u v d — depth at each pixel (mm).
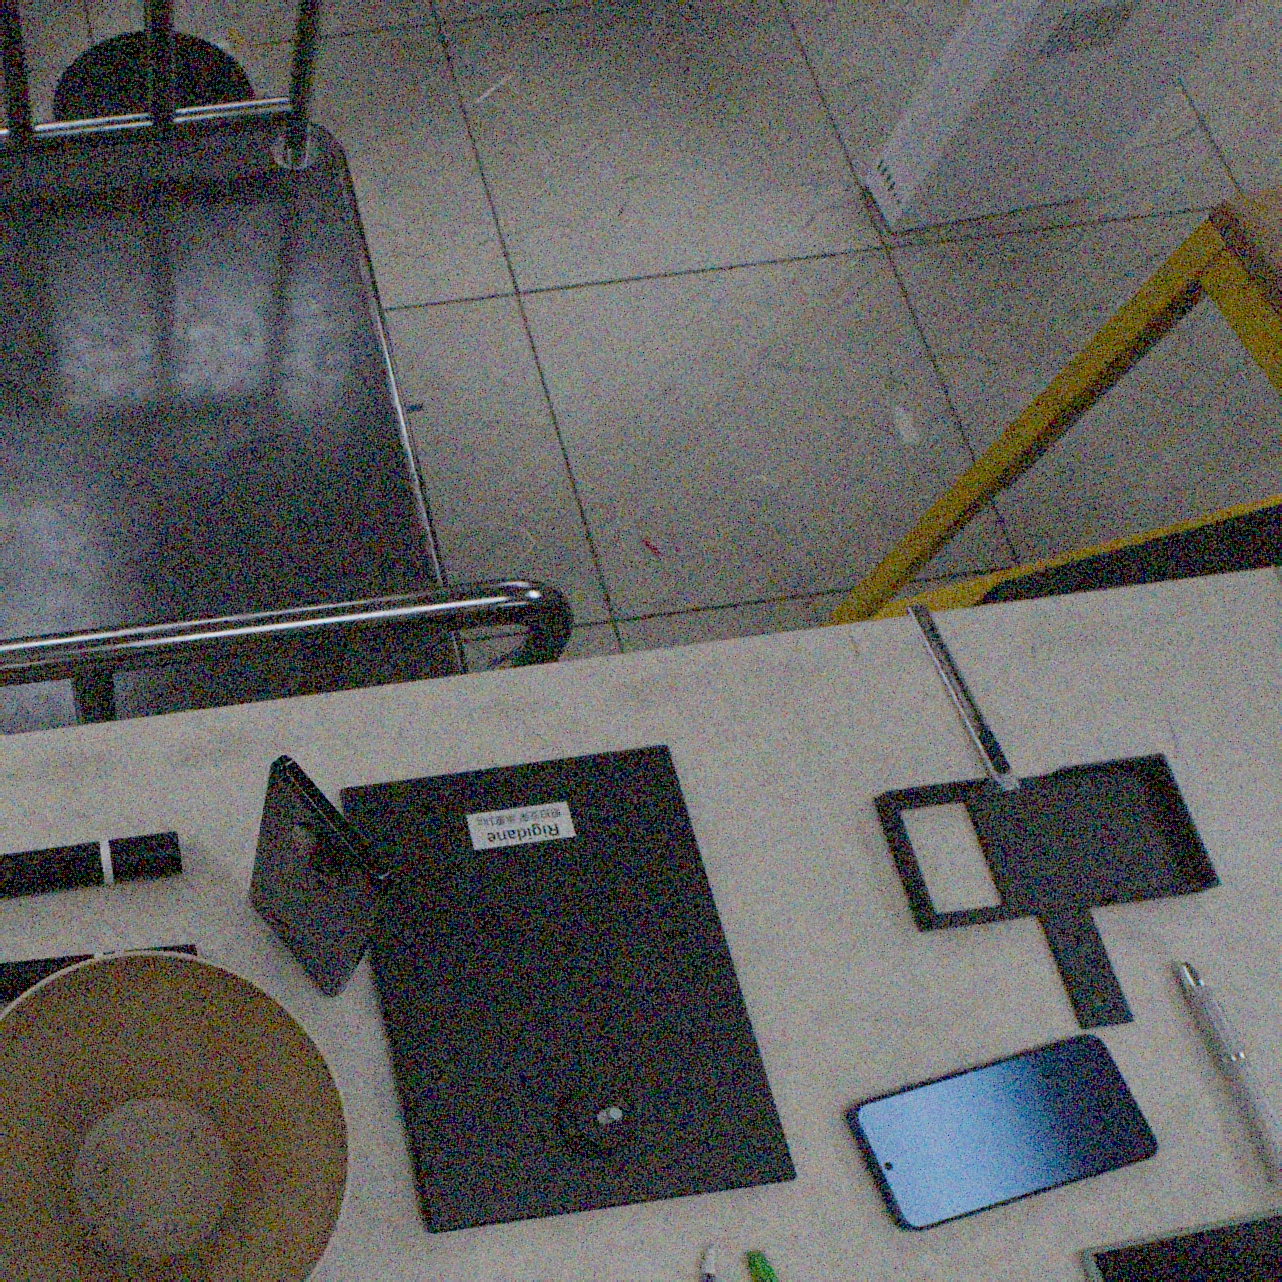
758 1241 575
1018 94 1549
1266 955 615
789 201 1762
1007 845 631
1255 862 631
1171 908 623
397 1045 595
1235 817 638
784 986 613
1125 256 1724
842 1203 580
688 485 1613
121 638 752
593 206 1764
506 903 617
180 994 534
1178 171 1771
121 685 1201
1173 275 912
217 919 628
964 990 611
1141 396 1649
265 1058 540
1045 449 1224
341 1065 604
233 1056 557
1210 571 1273
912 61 1845
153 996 538
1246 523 1290
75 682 783
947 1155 577
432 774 652
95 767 655
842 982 613
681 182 1776
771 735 656
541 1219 579
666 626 1549
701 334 1690
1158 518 1589
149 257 1367
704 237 1743
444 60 1858
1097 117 1613
